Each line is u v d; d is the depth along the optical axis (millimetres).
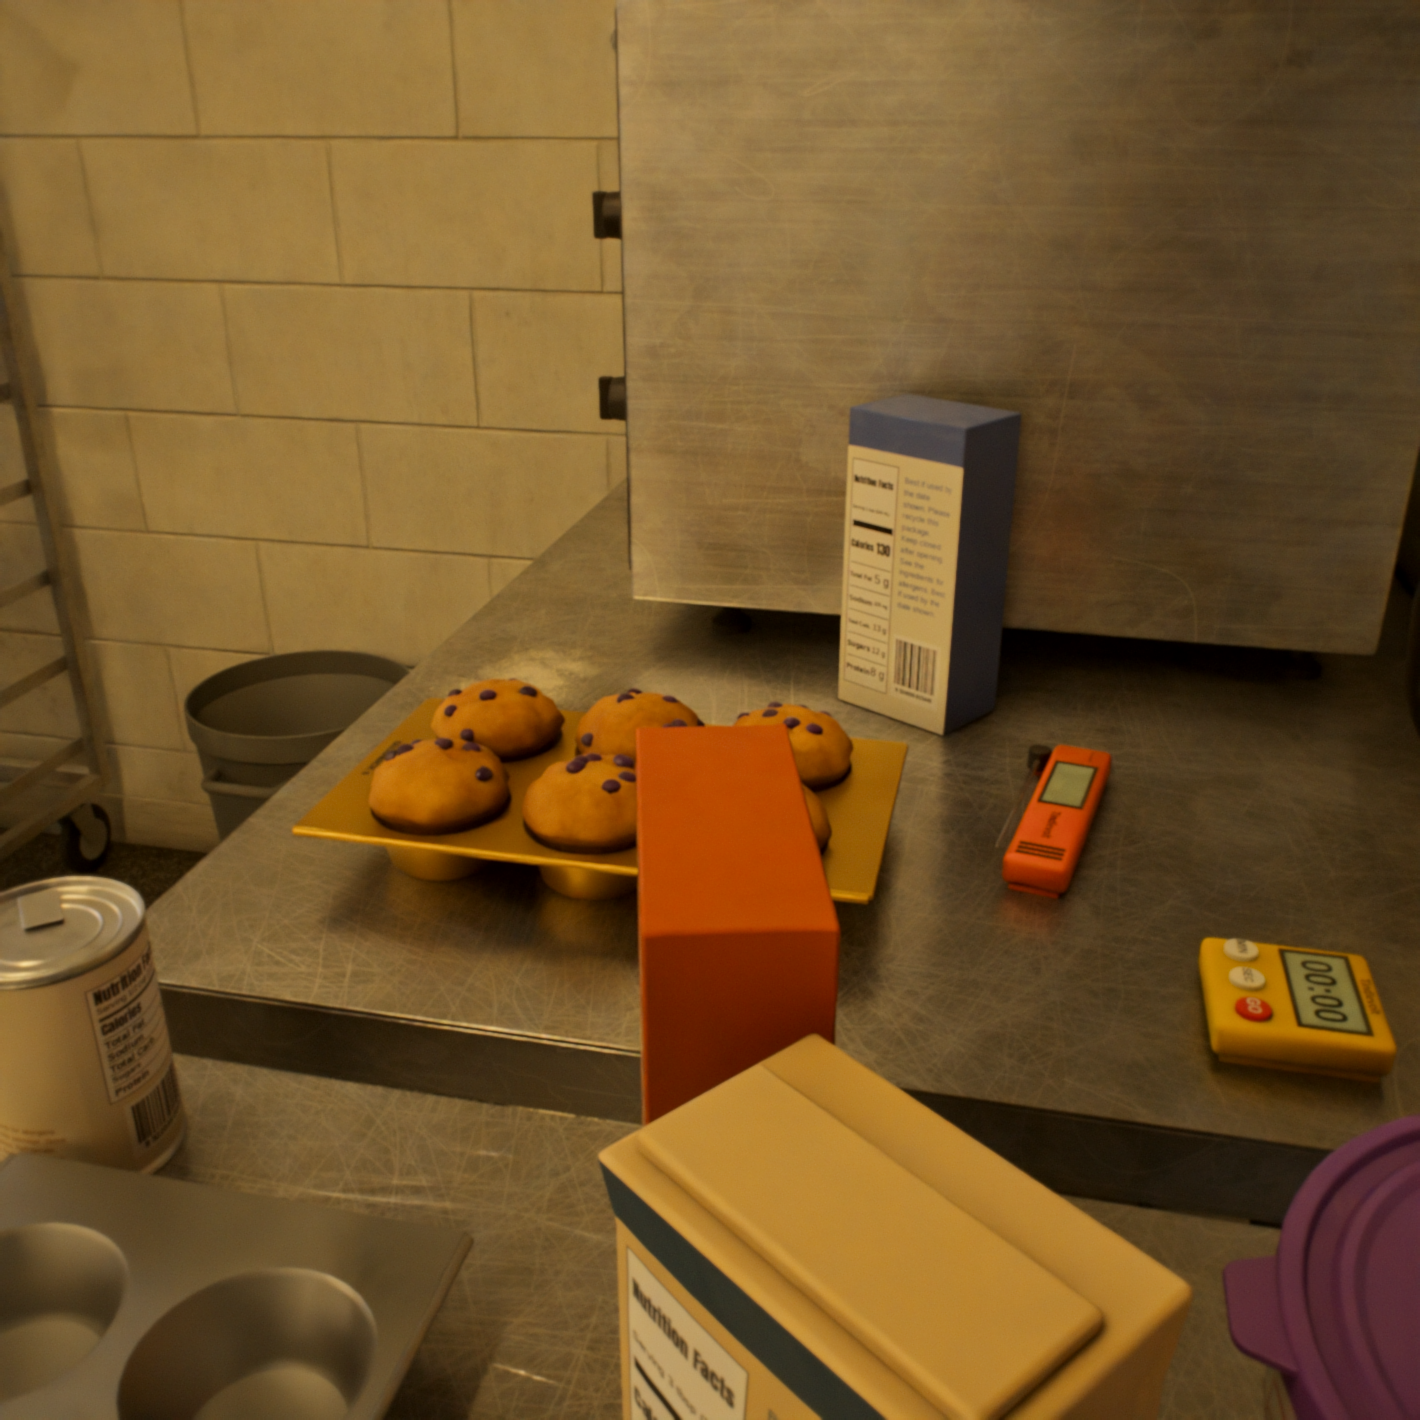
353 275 2062
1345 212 839
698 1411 308
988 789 830
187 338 2165
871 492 880
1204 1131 558
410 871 734
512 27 1871
